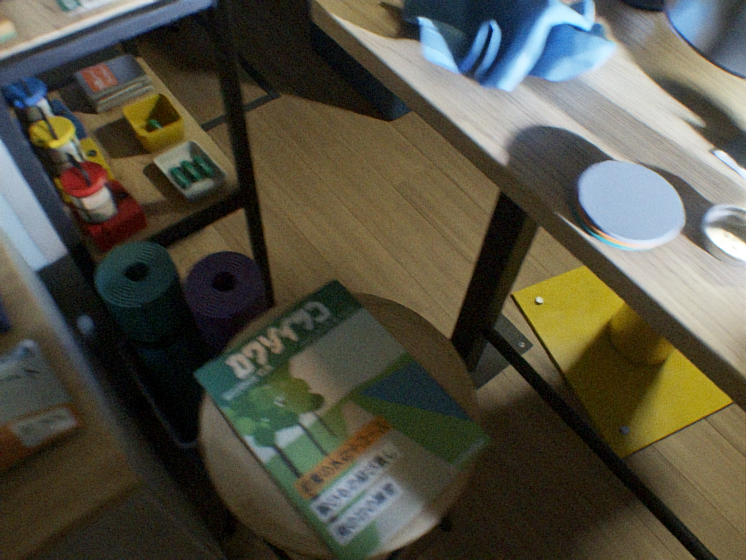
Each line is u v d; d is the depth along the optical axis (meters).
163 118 1.192
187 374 1.066
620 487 1.367
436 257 1.669
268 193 1.754
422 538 1.289
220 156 1.152
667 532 1.321
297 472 0.671
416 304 1.588
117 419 0.733
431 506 0.665
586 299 1.610
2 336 0.612
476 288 1.172
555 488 1.359
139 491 0.573
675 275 0.512
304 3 2.228
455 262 1.664
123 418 0.835
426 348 0.765
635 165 0.555
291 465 0.674
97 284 0.863
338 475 0.672
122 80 1.195
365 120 1.928
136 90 1.217
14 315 0.625
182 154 1.143
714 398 1.480
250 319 0.889
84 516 0.530
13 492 0.535
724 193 0.564
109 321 1.101
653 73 0.649
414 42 0.653
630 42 0.675
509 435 1.418
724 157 0.587
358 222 1.717
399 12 0.679
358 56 0.667
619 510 1.341
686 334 0.489
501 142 0.582
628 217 0.523
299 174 1.797
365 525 0.646
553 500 1.345
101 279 0.868
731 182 0.572
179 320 0.941
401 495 0.664
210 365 0.731
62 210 0.860
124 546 0.648
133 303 0.850
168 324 0.924
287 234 1.682
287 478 0.667
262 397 0.714
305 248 1.661
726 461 1.411
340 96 1.980
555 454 1.400
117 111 1.200
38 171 0.792
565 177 0.563
